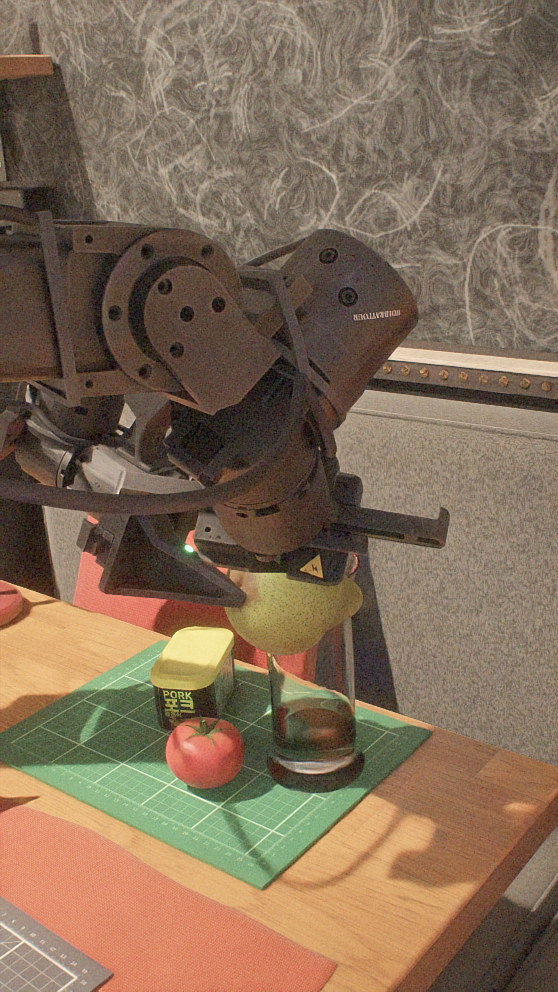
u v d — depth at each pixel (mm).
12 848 748
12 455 1540
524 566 1088
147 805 783
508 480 1068
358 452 1170
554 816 781
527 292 1178
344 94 1238
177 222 1451
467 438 1087
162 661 886
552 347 1181
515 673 1135
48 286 367
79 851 741
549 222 1139
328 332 435
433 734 854
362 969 625
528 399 1131
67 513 1513
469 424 1087
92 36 1440
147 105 1419
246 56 1302
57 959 643
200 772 773
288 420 352
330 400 438
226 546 542
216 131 1365
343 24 1211
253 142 1336
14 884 712
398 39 1177
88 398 689
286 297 419
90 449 698
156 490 550
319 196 1302
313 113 1271
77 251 367
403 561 1179
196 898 690
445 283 1236
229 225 1399
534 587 1088
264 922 667
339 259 444
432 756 826
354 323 440
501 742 1175
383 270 444
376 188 1251
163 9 1355
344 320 438
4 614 1079
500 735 1173
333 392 437
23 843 753
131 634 1050
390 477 1155
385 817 758
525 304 1184
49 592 1642
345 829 748
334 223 1301
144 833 757
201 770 772
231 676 923
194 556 635
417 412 1130
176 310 384
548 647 1100
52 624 1081
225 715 894
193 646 907
